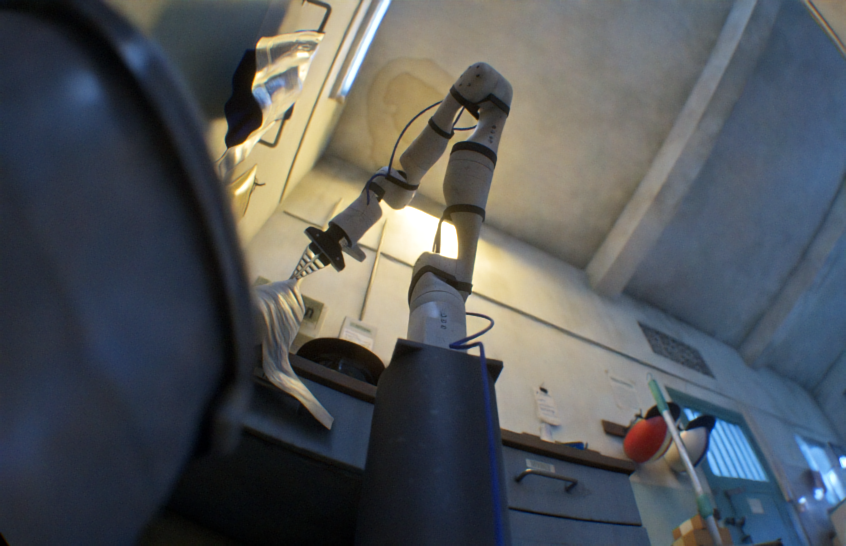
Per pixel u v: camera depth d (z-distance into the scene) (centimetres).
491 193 321.6
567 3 256.2
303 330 147.5
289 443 63.4
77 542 7.6
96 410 9.7
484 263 273.9
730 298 359.8
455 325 65.8
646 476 166.5
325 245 95.6
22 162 7.9
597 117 292.6
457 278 81.2
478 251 284.9
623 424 193.9
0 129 7.3
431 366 52.4
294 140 187.4
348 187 277.6
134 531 11.9
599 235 334.5
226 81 85.2
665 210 293.3
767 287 353.9
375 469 42.0
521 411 172.4
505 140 303.3
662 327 330.8
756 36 226.7
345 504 69.7
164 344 13.0
